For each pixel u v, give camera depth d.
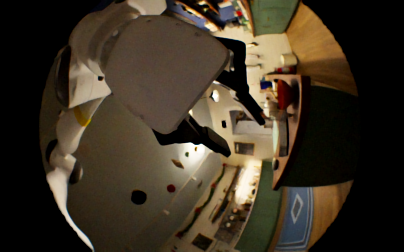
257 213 1.513
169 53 0.051
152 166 1.558
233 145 3.425
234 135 3.187
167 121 0.078
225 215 2.158
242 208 2.017
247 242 0.909
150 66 0.054
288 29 0.607
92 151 0.715
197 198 2.780
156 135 0.102
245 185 2.854
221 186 3.235
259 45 1.405
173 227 1.807
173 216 1.869
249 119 3.742
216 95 2.241
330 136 0.122
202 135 0.100
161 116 0.075
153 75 0.057
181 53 0.052
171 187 1.367
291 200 0.997
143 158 1.419
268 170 2.534
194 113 2.520
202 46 0.051
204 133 0.100
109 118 0.949
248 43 1.518
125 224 0.818
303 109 0.174
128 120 1.205
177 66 0.056
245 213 1.984
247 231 1.185
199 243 1.413
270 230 0.928
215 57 0.055
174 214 1.907
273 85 0.553
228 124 3.080
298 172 0.270
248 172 3.363
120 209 0.874
